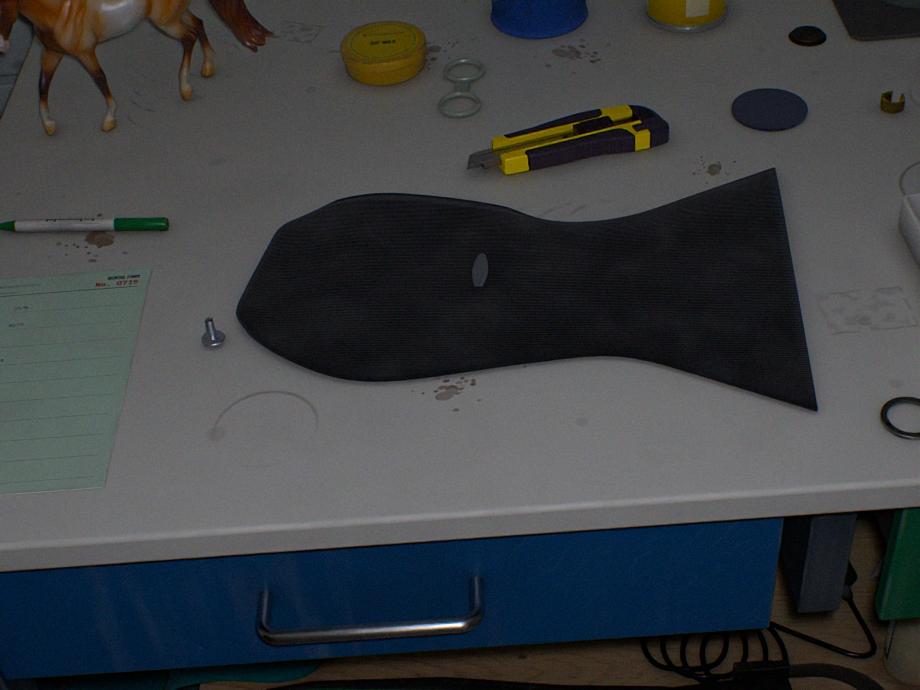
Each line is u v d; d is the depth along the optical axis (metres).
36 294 0.974
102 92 1.180
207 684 1.522
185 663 0.942
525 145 1.051
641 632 0.933
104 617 0.904
